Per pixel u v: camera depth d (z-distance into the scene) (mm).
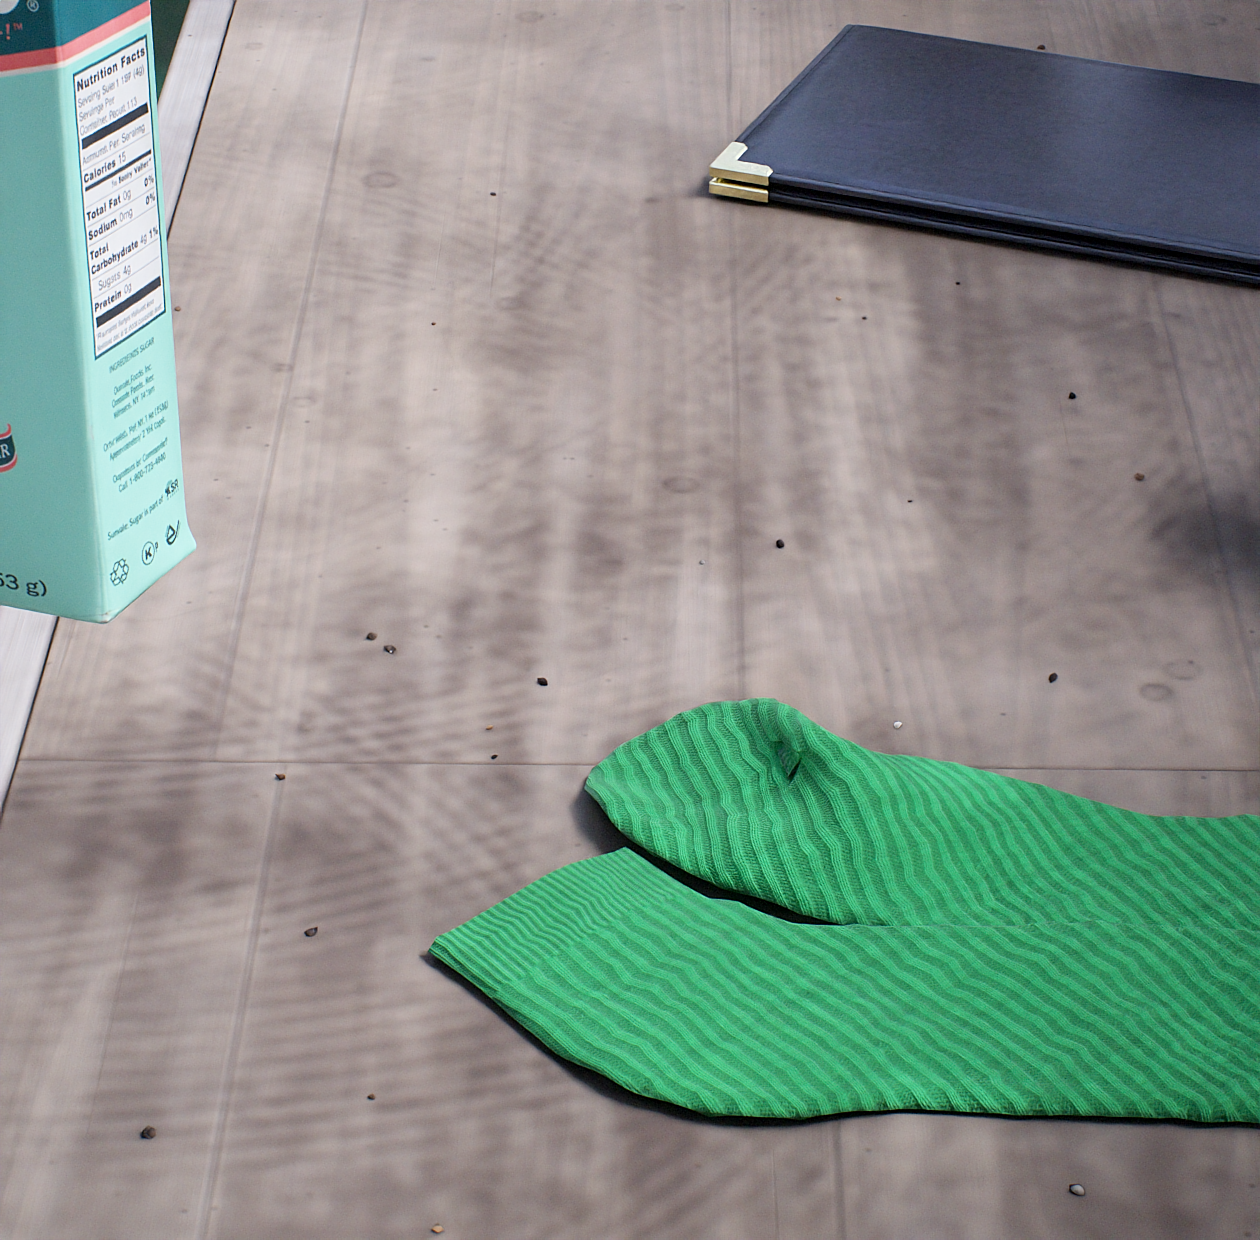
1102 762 956
